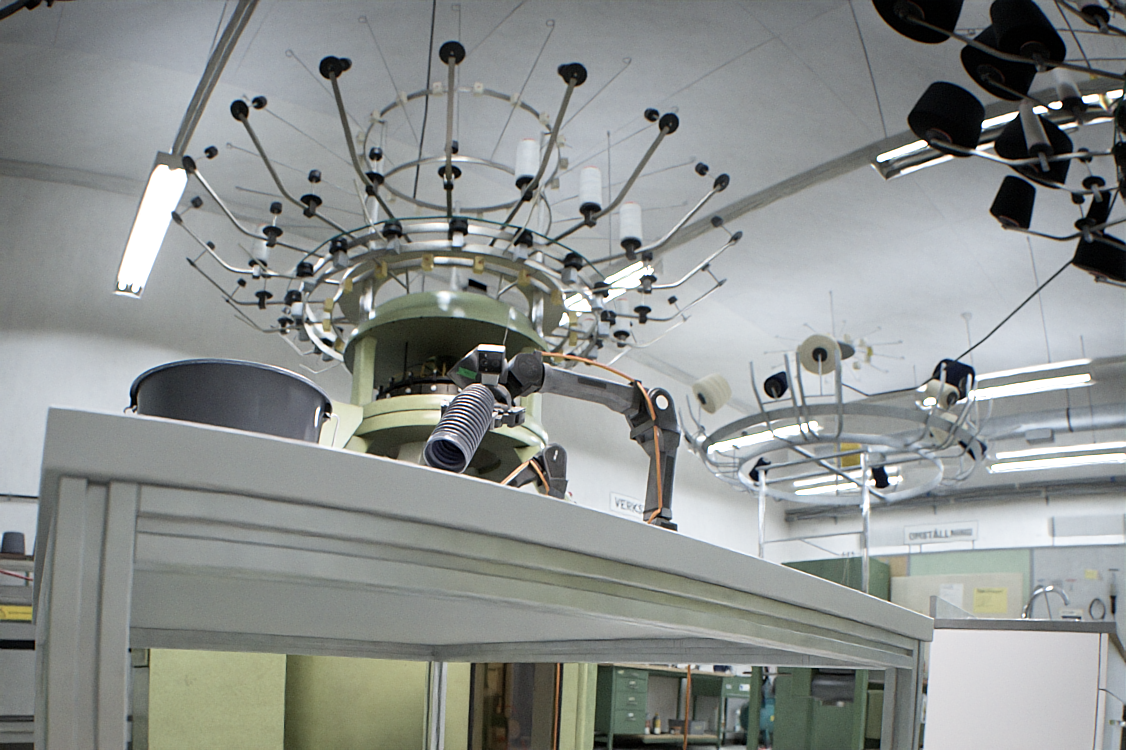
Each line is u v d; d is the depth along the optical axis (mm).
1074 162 3042
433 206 2995
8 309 4253
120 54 3044
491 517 480
